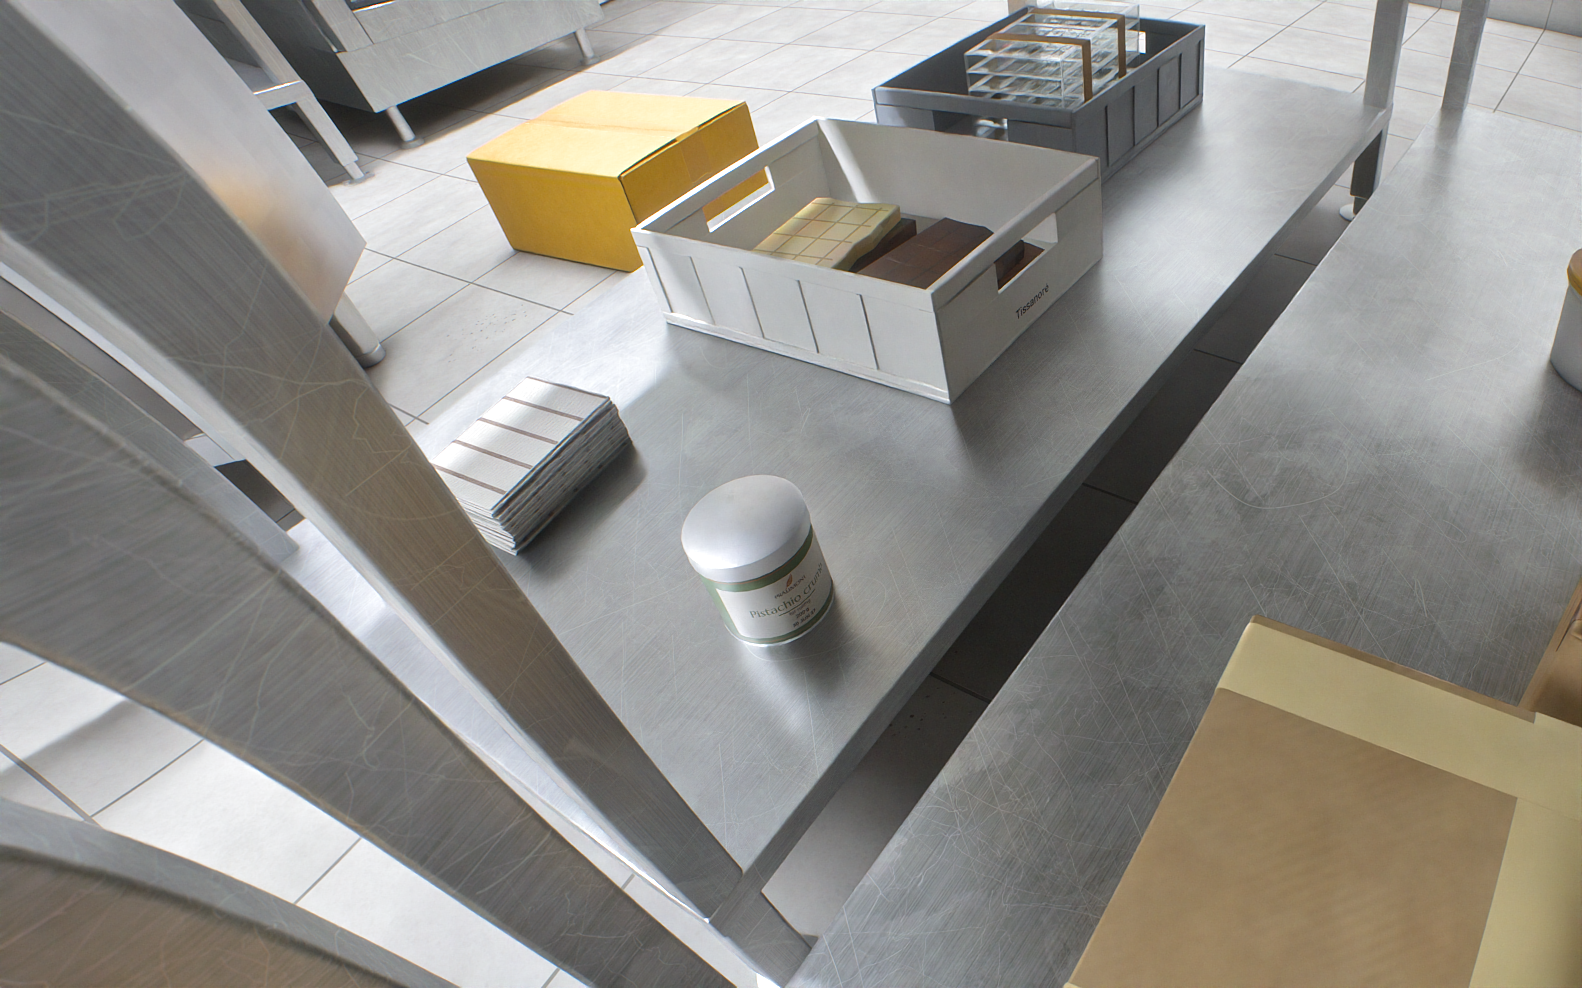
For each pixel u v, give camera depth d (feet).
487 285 4.746
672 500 2.518
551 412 2.529
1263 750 1.144
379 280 4.918
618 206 4.265
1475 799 1.088
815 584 2.155
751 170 3.118
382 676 0.636
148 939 0.548
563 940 0.926
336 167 6.148
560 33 6.831
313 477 0.810
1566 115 5.767
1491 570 2.263
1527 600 2.201
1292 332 2.903
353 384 0.812
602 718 1.321
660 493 2.539
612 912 0.989
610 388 2.883
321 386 0.786
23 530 0.435
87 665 0.472
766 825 1.891
